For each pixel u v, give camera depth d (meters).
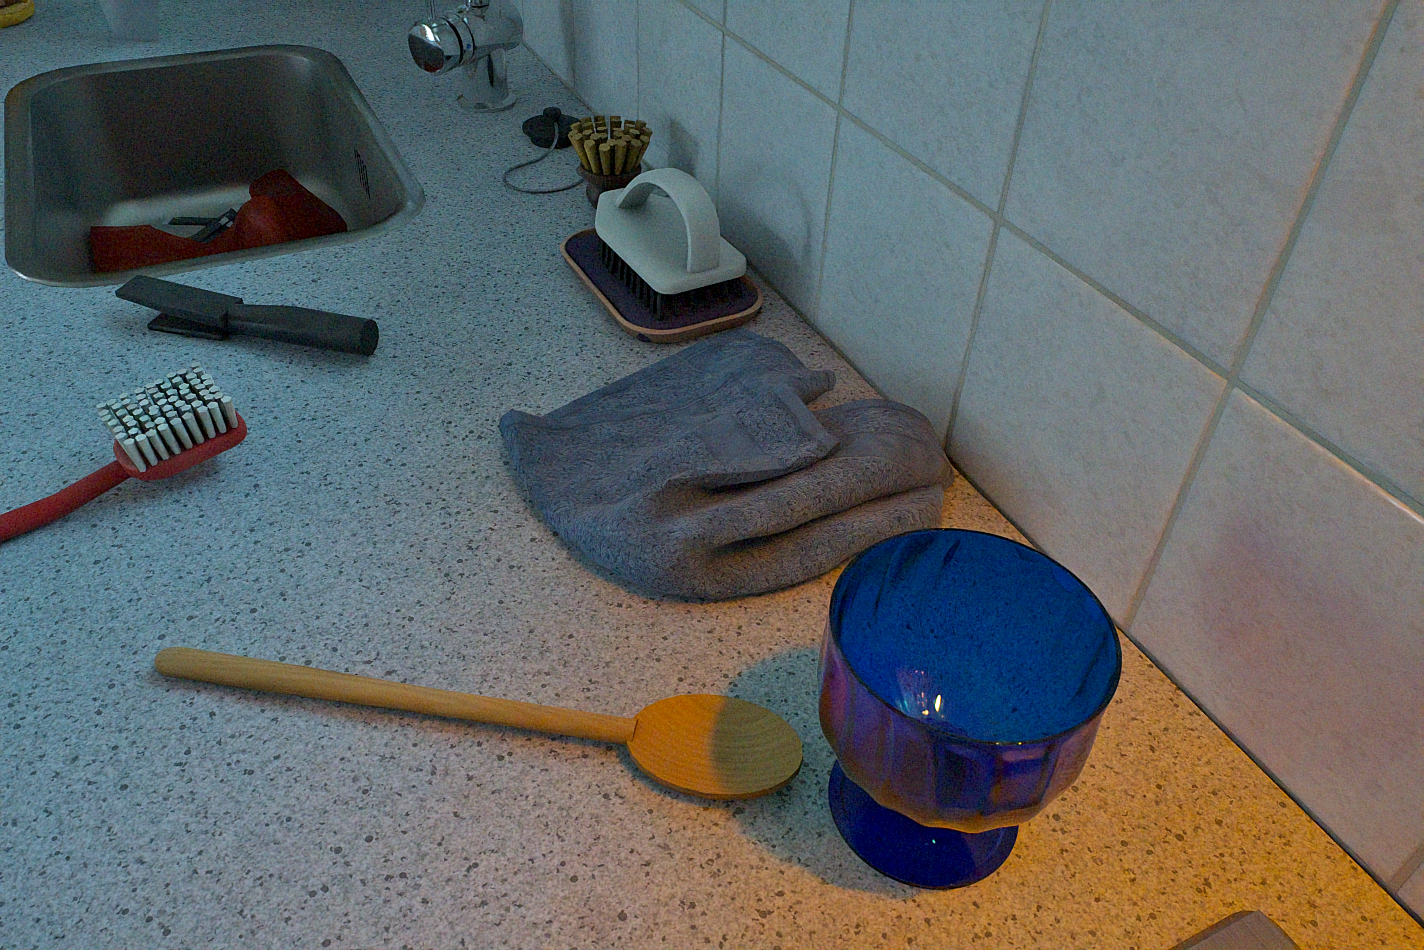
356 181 1.060
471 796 0.456
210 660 0.492
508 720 0.474
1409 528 0.388
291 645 0.515
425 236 0.828
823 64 0.651
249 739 0.474
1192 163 0.431
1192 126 0.427
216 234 1.084
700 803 0.458
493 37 0.979
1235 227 0.421
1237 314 0.431
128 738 0.472
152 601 0.533
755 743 0.474
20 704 0.483
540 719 0.472
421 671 0.506
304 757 0.468
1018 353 0.558
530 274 0.790
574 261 0.788
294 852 0.433
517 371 0.695
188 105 1.110
